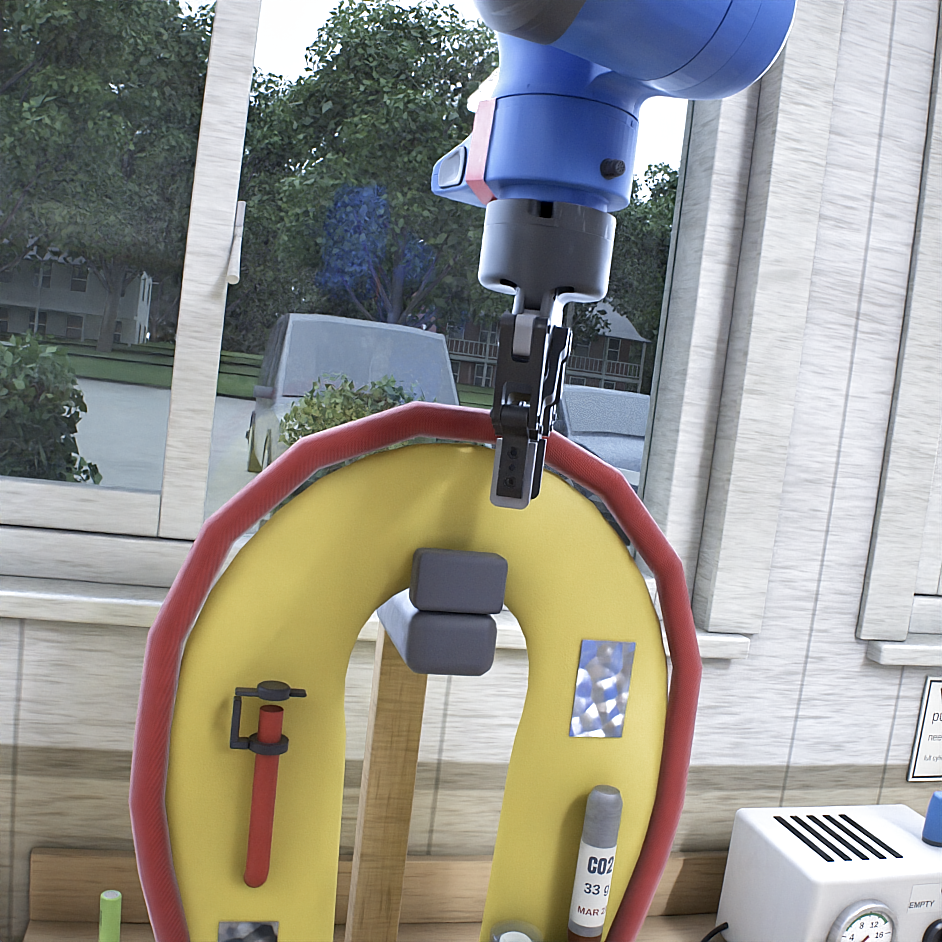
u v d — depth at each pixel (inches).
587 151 20.89
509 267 21.51
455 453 25.79
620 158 21.39
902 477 42.96
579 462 26.32
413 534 25.66
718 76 19.19
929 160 41.55
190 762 24.97
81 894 35.75
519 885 27.72
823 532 42.74
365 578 25.51
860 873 35.07
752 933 37.86
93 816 36.28
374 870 31.63
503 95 21.37
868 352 42.28
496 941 27.04
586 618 27.17
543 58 20.90
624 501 26.72
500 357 20.46
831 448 42.35
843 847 37.20
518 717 40.13
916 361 42.46
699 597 42.70
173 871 25.12
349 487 25.14
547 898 27.94
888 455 42.77
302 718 25.52
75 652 35.45
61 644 35.29
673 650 27.87
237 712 23.97
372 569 25.52
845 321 41.82
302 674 25.39
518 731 27.36
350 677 38.17
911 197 41.97
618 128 21.20
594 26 17.30
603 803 26.68
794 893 35.54
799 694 43.42
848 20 40.26
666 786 28.38
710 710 42.36
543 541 26.59
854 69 40.58
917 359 42.47
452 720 39.43
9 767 35.30
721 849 43.38
